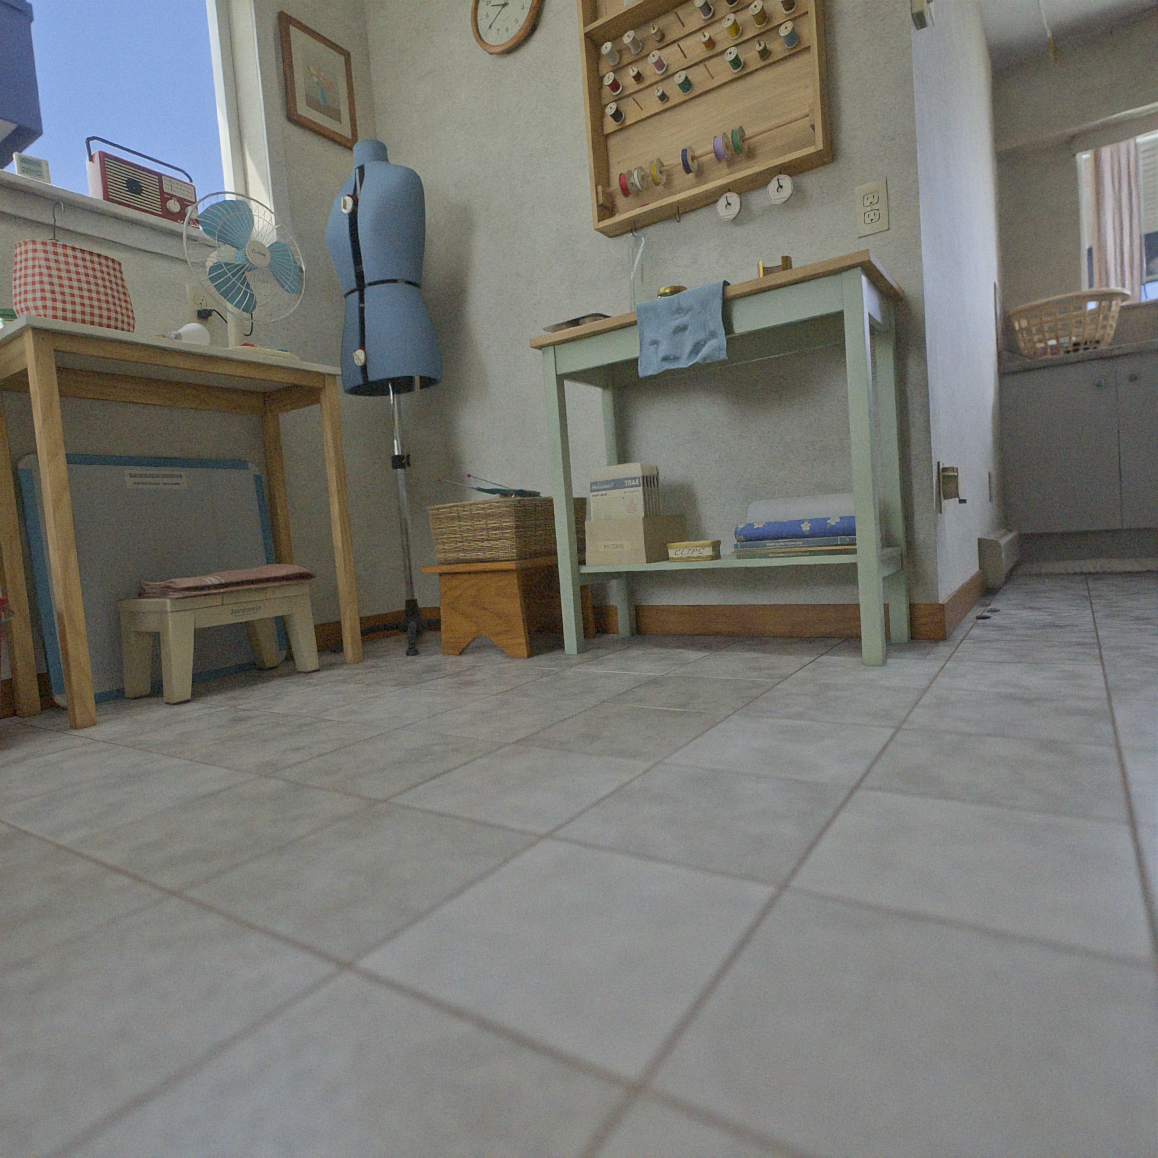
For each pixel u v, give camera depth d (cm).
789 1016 45.7
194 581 162.4
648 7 187.3
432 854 73.4
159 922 63.8
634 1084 41.3
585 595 210.2
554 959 53.7
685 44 187.9
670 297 158.5
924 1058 41.4
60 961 58.7
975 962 49.6
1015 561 293.2
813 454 179.9
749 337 181.7
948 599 172.5
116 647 173.5
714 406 193.1
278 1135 39.5
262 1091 42.8
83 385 170.9
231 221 182.9
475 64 226.6
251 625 196.0
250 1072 44.4
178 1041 47.8
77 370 169.9
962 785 80.7
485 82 225.1
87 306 147.4
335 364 235.8
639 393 205.1
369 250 210.8
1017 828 69.2
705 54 184.0
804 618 183.6
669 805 81.4
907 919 55.4
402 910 62.7
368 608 243.7
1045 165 367.9
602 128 201.7
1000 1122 36.8
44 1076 45.5
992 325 318.0
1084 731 95.6
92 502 172.9
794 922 56.2
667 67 189.9
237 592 171.8
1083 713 103.4
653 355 162.5
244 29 217.2
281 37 221.8
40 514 163.9
